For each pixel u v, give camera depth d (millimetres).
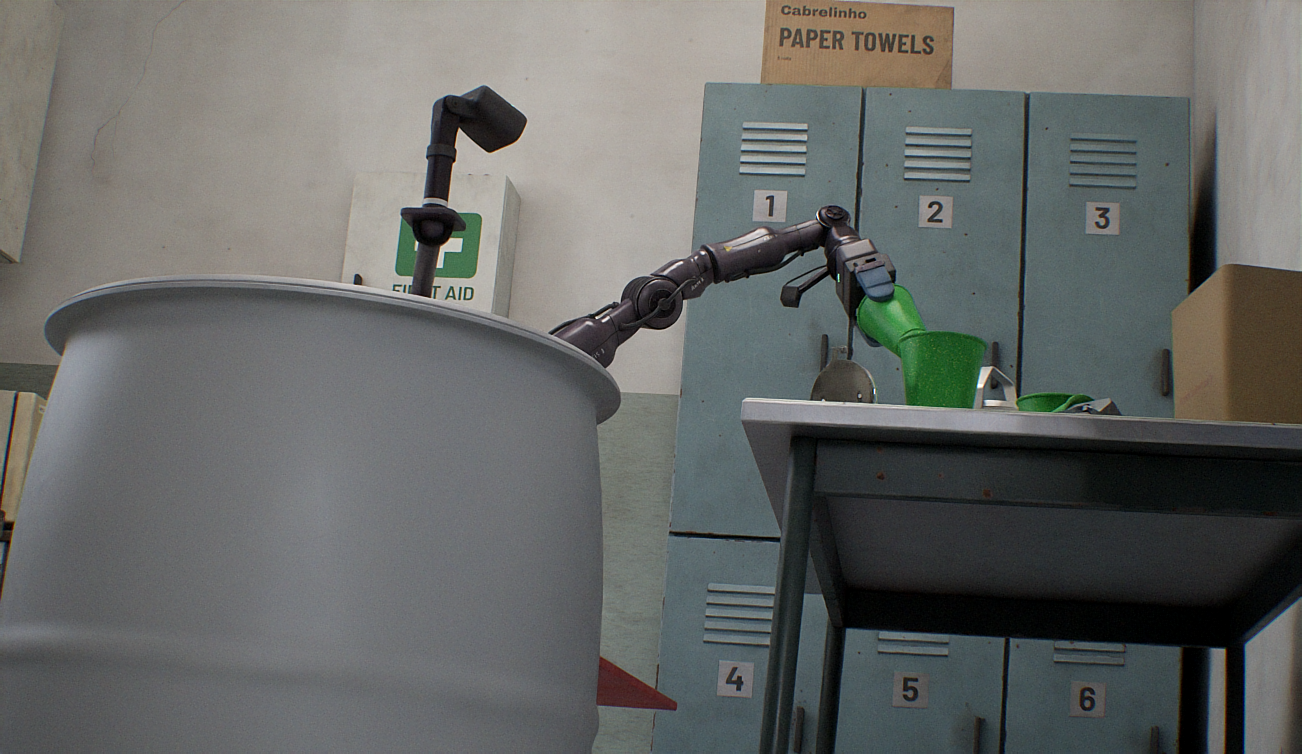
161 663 1329
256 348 1400
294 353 1399
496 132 2265
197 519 1357
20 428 3569
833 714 2468
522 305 4062
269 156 4239
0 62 3839
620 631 3854
